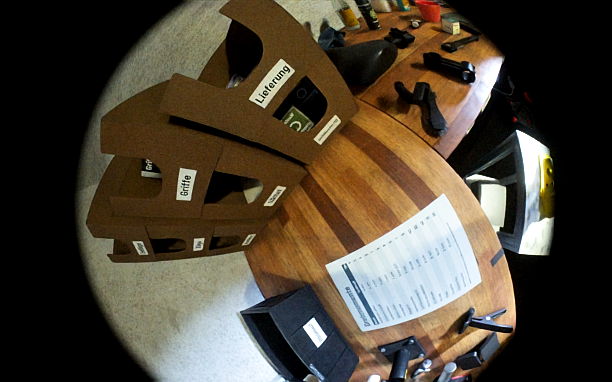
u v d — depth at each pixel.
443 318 0.132
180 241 0.307
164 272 0.235
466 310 0.103
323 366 0.156
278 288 0.392
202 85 0.090
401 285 0.203
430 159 0.189
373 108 0.252
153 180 0.179
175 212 0.189
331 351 0.198
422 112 0.190
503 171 0.349
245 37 0.148
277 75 0.135
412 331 0.164
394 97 0.222
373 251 0.244
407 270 0.202
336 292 0.280
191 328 0.185
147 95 0.070
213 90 0.105
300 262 0.345
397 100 0.219
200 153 0.155
